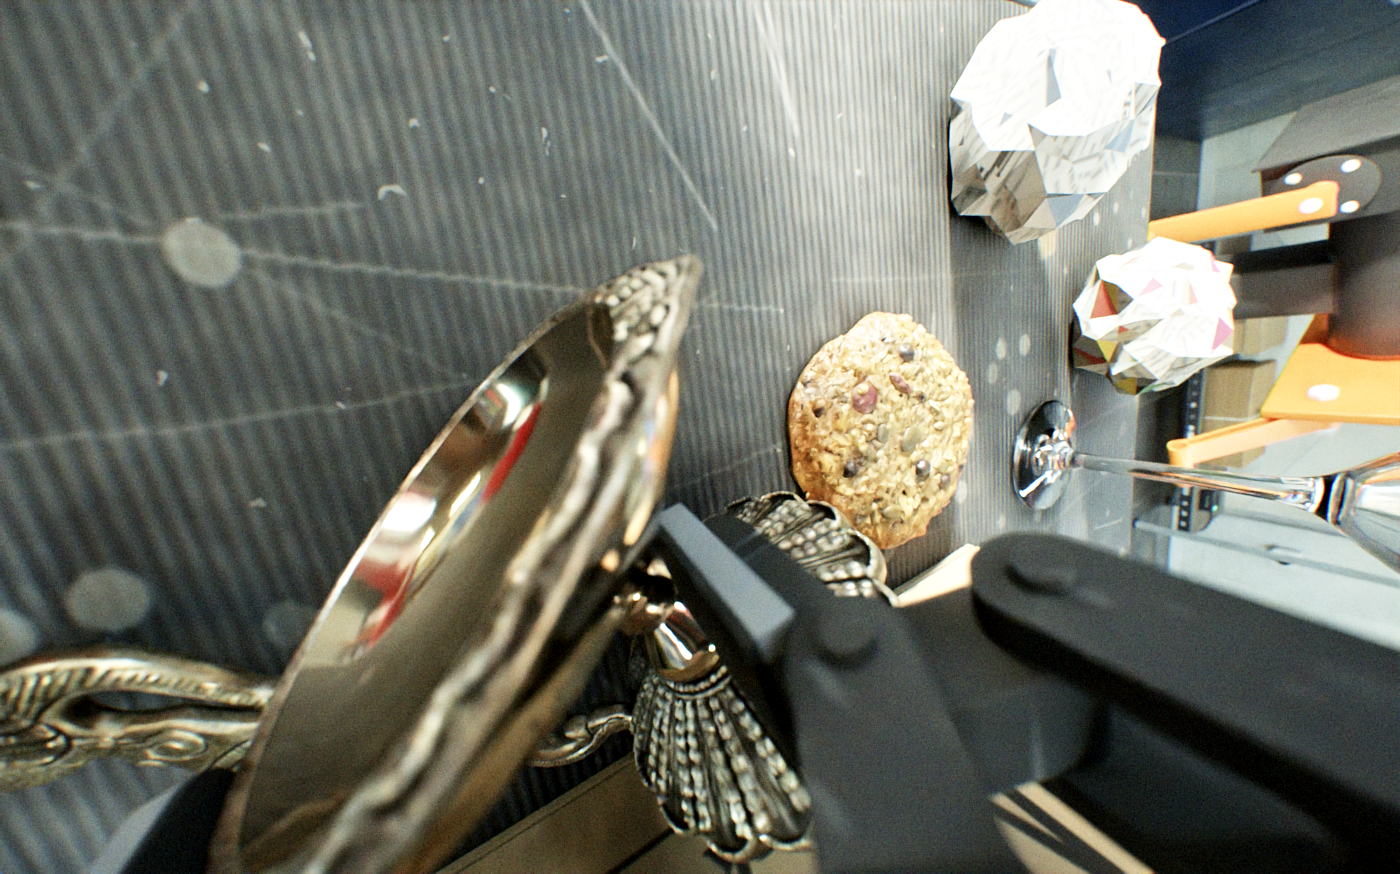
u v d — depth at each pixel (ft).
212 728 0.258
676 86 0.403
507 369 0.323
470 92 0.332
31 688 0.212
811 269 0.497
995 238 0.642
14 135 0.240
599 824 0.397
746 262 0.458
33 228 0.247
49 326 0.254
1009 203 0.539
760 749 0.264
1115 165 0.490
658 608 0.271
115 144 0.257
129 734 0.244
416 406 0.340
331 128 0.299
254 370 0.296
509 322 0.363
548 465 0.314
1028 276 0.692
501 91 0.341
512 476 0.328
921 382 0.523
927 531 0.651
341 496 0.325
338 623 0.273
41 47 0.241
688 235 0.425
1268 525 7.075
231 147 0.278
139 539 0.280
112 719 0.243
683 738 0.295
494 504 0.325
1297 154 1.522
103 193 0.257
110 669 0.219
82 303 0.258
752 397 0.481
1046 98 0.461
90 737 0.238
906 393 0.514
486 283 0.352
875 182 0.525
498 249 0.353
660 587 0.274
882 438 0.498
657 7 0.387
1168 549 8.165
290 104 0.288
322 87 0.294
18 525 0.257
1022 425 0.735
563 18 0.355
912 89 0.534
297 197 0.295
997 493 0.725
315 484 0.318
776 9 0.439
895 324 0.512
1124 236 0.817
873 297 0.546
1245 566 7.402
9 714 0.218
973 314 0.640
